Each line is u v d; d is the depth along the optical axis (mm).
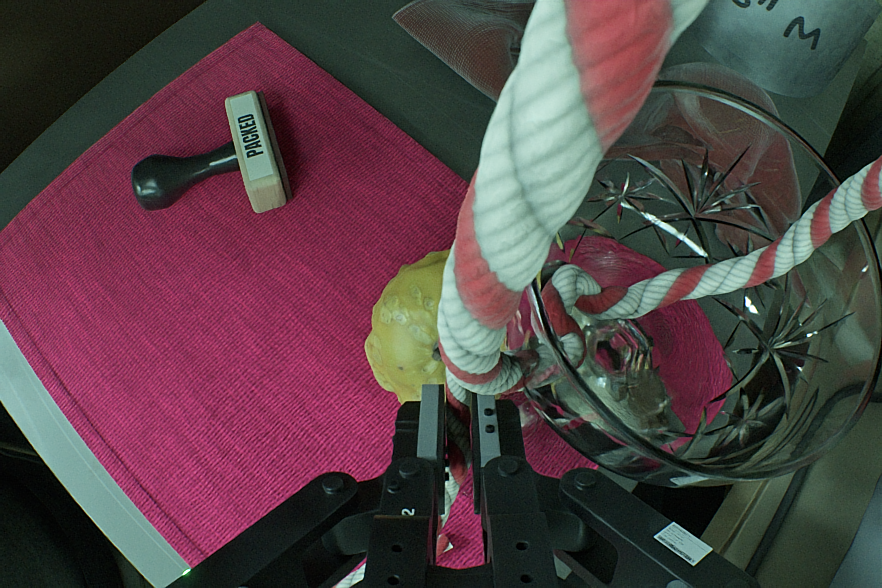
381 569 114
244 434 255
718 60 369
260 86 317
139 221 284
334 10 347
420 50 341
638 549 122
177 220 286
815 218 107
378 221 296
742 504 241
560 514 141
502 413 178
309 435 258
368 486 151
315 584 138
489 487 143
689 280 135
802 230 112
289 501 139
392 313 211
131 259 277
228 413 258
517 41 325
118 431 248
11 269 267
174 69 323
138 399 254
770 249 124
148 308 269
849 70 391
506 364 96
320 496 141
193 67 319
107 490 242
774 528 221
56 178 287
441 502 163
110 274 273
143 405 254
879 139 496
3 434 1011
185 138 302
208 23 337
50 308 263
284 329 273
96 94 313
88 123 306
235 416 257
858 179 88
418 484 145
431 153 317
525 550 118
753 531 225
